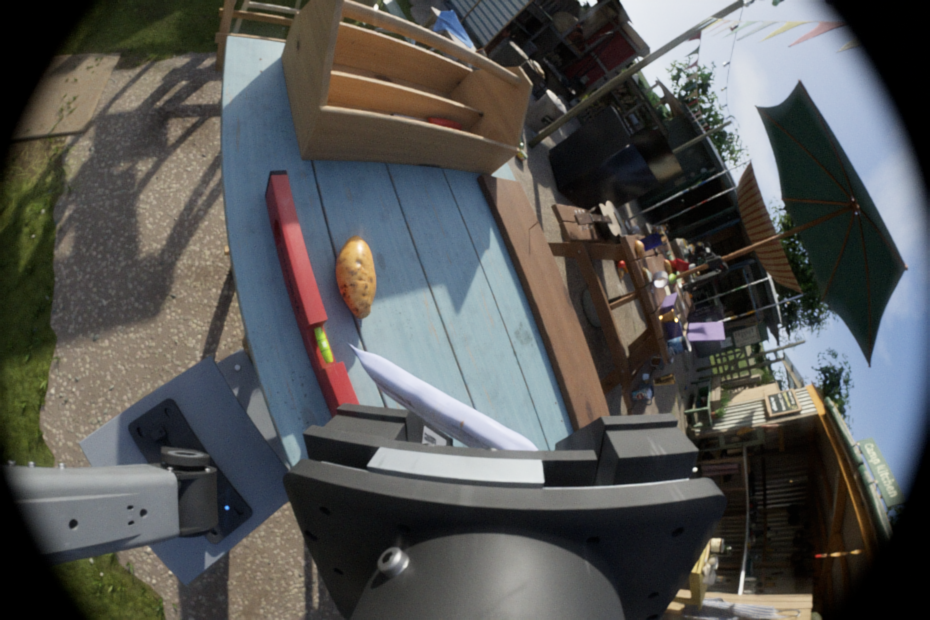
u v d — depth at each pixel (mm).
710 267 1743
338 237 396
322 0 263
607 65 4646
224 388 334
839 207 1053
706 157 4850
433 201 539
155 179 749
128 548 104
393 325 414
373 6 1906
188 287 788
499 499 53
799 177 1333
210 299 831
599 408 666
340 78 397
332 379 290
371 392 365
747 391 3973
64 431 404
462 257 542
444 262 510
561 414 596
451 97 697
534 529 50
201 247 842
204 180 884
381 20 313
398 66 545
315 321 296
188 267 799
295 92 367
